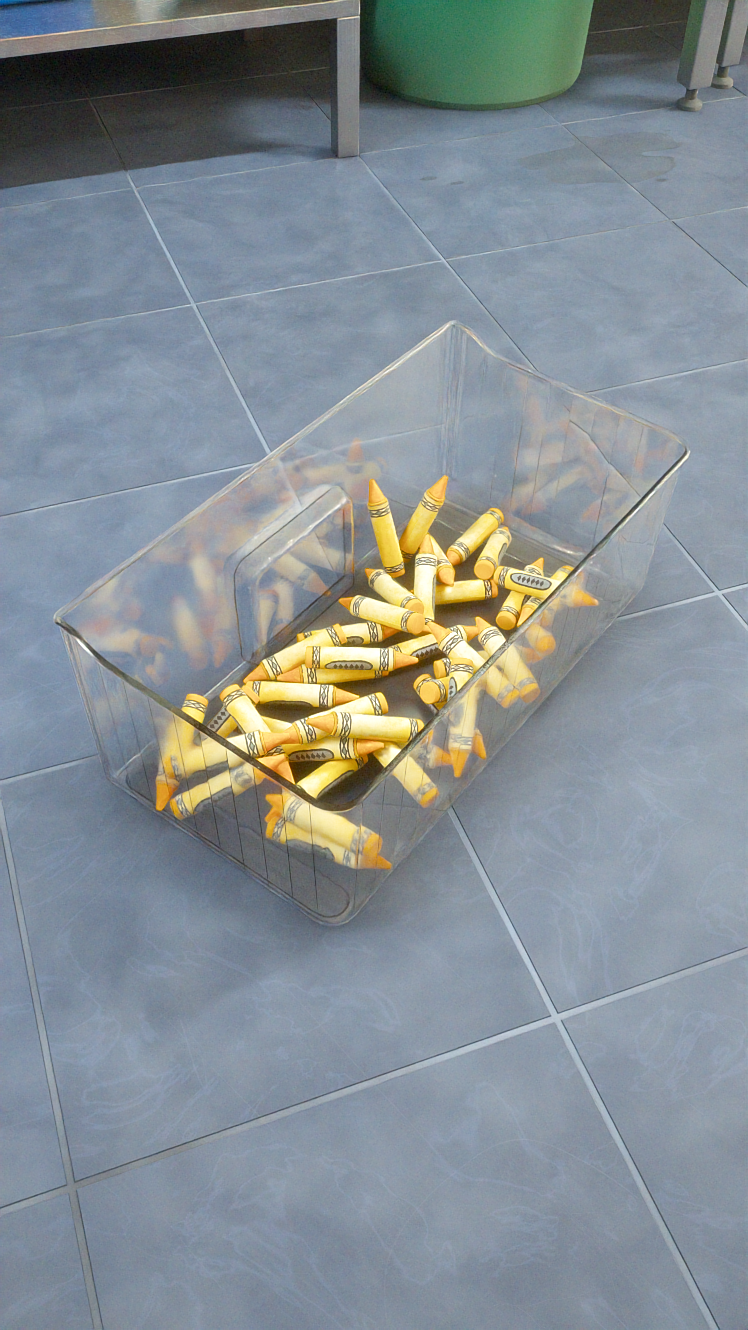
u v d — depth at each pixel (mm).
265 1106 687
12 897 782
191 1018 724
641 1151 671
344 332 1263
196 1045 712
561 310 1297
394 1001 733
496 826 824
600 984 742
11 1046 711
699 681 919
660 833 821
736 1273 627
